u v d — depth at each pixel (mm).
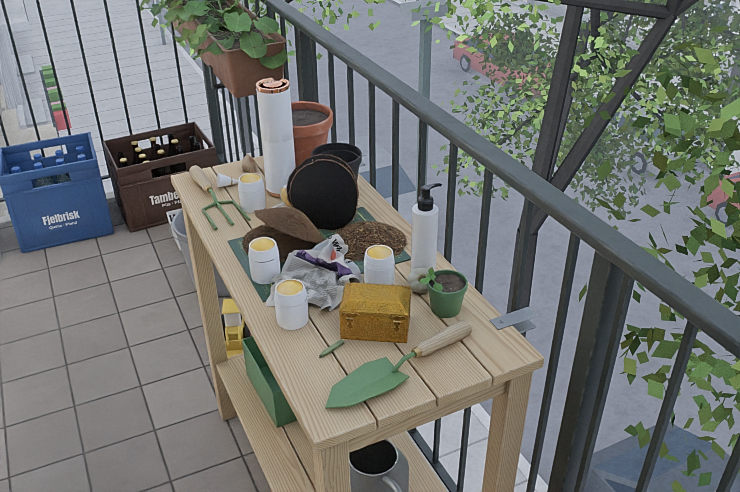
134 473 1941
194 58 2022
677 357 943
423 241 1289
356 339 1205
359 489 1437
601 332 1077
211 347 1943
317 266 1373
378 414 1066
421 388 1110
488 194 1285
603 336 1085
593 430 1160
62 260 2796
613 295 1043
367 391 1094
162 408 2142
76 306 2554
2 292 2627
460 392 1111
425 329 1226
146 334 2424
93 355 2338
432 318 1250
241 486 1905
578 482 1238
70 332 2435
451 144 1349
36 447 2016
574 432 1192
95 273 2721
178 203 2994
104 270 2737
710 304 883
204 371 2273
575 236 1080
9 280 2689
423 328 1228
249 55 1937
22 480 1920
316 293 1277
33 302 2575
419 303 1285
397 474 1452
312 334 1219
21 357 2332
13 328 2455
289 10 1979
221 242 1457
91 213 2866
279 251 1397
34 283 2672
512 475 1320
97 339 2404
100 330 2443
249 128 2699
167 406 2148
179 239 2474
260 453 1718
